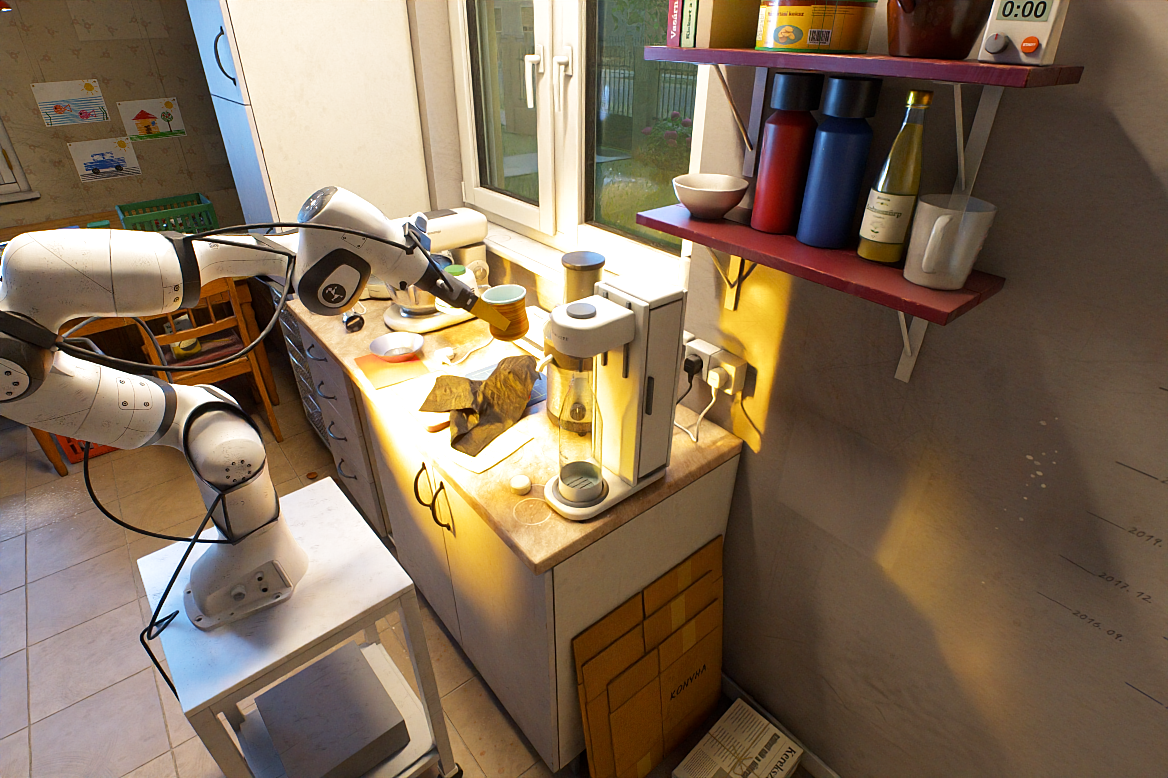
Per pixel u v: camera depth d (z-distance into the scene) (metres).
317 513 1.293
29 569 2.153
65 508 2.436
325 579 1.139
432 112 2.064
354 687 1.458
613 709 1.390
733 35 0.935
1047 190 0.784
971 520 1.020
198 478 0.916
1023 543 0.962
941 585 1.107
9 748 1.598
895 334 1.020
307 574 1.148
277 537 1.080
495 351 1.748
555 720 1.372
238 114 1.844
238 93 1.758
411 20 1.930
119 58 3.075
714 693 1.699
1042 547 0.940
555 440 1.377
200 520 2.392
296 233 0.911
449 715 1.722
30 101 2.919
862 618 1.284
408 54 1.981
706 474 1.336
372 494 2.078
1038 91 0.755
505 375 1.442
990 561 1.016
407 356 1.654
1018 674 1.040
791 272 0.904
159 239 0.741
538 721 1.438
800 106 0.911
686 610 1.489
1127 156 0.707
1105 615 0.896
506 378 1.443
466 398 1.449
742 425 1.377
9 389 0.665
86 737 1.635
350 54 1.870
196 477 0.921
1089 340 0.802
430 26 1.939
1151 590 0.836
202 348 2.647
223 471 0.884
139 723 1.677
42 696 1.734
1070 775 1.020
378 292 2.038
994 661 1.069
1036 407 0.883
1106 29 0.682
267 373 3.014
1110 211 0.739
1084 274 0.782
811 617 1.405
